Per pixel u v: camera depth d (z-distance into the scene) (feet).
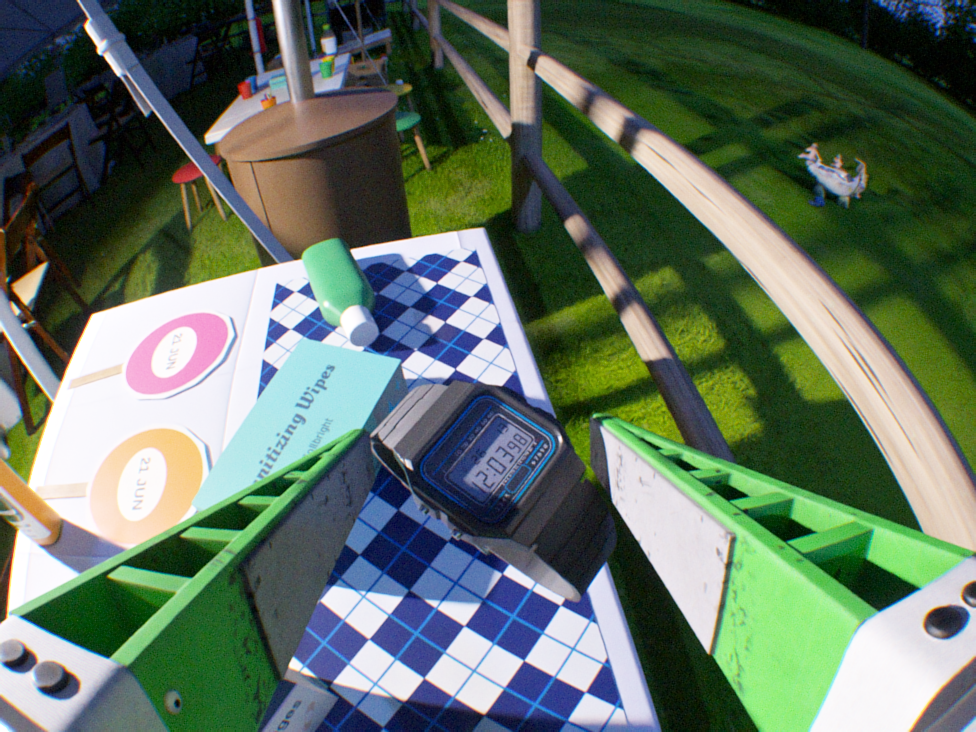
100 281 6.609
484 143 8.703
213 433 1.428
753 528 0.165
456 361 1.601
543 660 0.962
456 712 0.881
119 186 9.733
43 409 4.647
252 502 0.232
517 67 4.926
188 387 1.559
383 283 1.901
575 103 3.520
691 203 2.332
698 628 0.189
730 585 0.170
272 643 0.172
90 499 1.216
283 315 1.803
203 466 1.328
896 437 1.236
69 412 1.491
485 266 1.950
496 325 1.709
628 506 0.310
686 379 3.211
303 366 1.338
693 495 0.214
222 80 17.199
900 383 1.271
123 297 6.185
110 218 8.404
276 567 0.193
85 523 1.162
